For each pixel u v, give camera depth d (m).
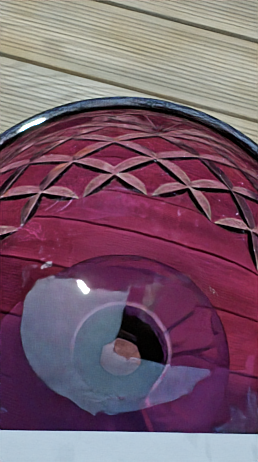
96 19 1.577
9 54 1.534
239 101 1.538
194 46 1.574
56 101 1.503
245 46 1.584
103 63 1.542
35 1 1.580
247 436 0.112
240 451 0.107
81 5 1.586
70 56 1.542
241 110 1.531
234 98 1.539
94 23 1.573
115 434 0.111
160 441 0.109
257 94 1.547
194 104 1.535
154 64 1.551
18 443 0.108
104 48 1.555
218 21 1.599
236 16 1.607
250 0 1.624
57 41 1.551
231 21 1.602
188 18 1.595
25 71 1.521
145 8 1.595
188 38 1.579
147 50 1.561
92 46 1.554
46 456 0.105
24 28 1.555
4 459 0.104
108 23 1.576
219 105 1.531
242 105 1.535
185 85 1.540
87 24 1.571
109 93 1.519
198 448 0.108
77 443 0.108
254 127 1.520
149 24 1.583
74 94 1.512
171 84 1.538
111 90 1.522
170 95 1.530
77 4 1.586
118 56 1.551
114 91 1.522
